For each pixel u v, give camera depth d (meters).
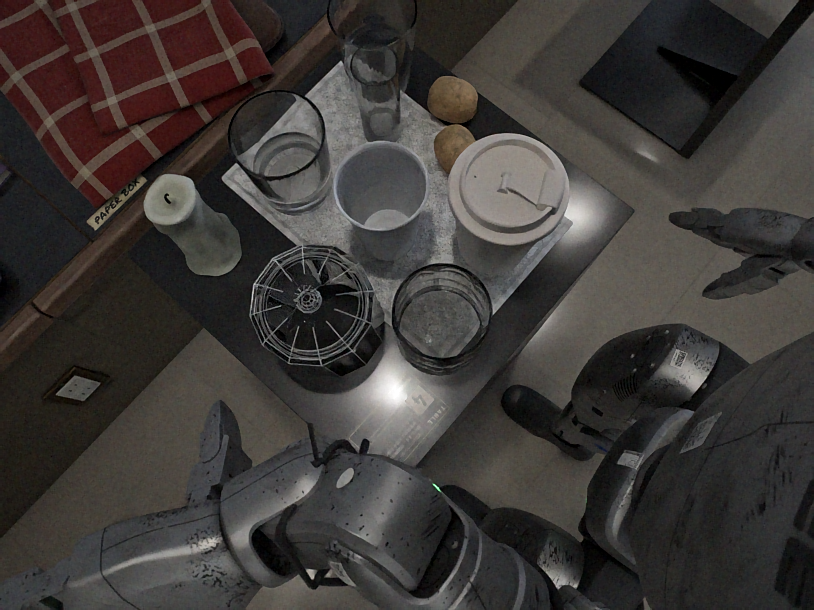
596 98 1.436
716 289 0.660
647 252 1.345
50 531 1.235
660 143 1.406
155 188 0.519
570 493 1.230
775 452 0.246
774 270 0.621
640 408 0.620
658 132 1.403
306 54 0.955
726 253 1.340
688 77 1.435
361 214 0.603
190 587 0.312
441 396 0.583
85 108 0.882
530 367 1.291
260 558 0.309
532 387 1.281
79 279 0.881
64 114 0.879
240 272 0.617
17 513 1.219
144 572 0.303
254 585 0.328
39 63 0.903
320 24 0.964
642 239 1.352
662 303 1.317
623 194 1.378
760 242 0.596
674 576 0.300
